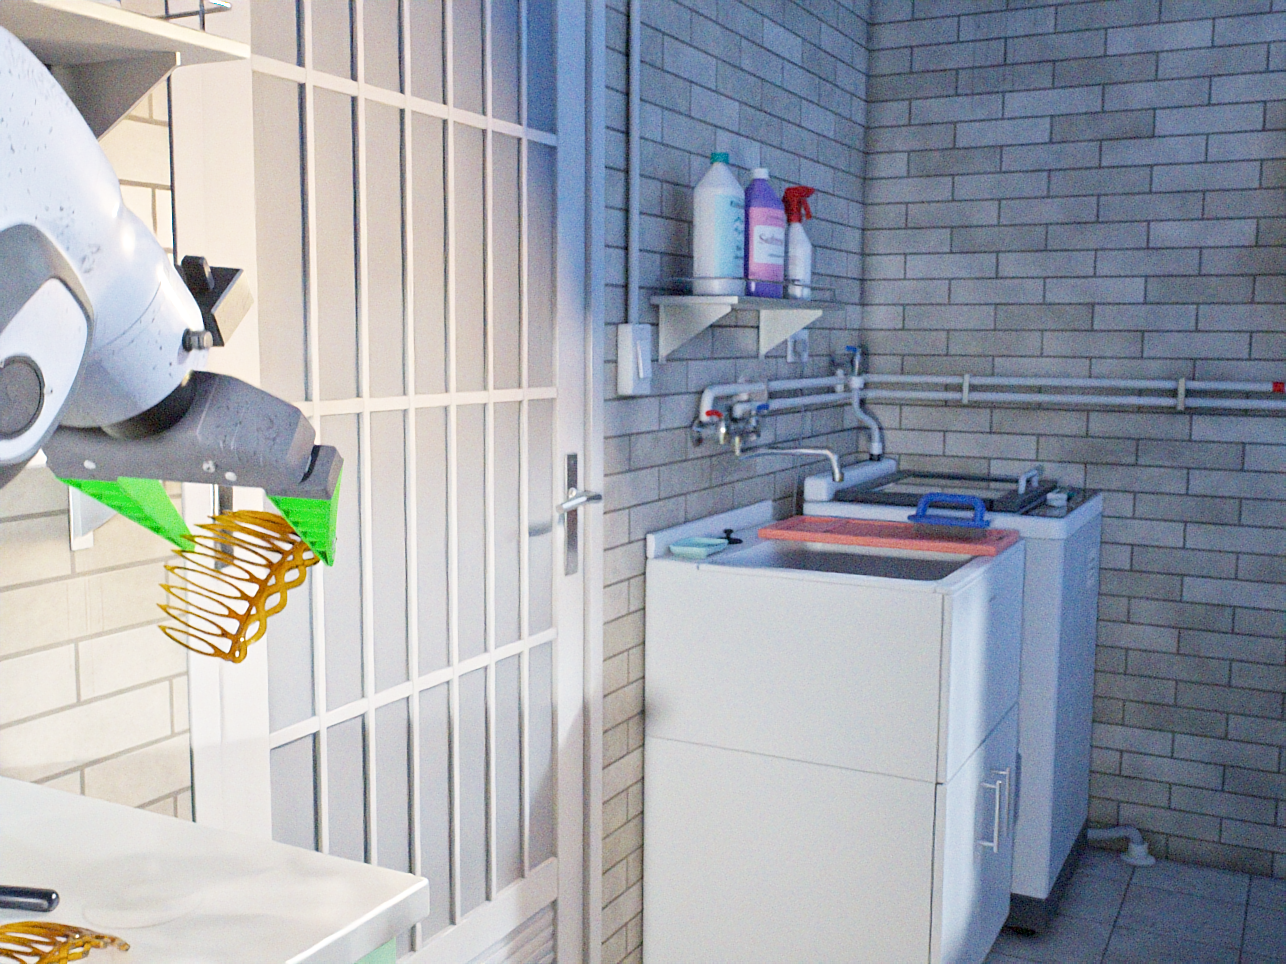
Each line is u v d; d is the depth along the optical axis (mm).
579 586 2178
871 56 3326
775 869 2310
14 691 1221
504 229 1935
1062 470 3212
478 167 1866
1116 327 3122
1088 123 3105
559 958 2194
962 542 2501
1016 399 3215
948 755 2150
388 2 1669
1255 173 2953
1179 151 3021
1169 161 3032
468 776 1937
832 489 2886
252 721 1514
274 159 1506
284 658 1571
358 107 1616
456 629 1870
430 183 1769
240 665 1491
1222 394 3030
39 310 477
